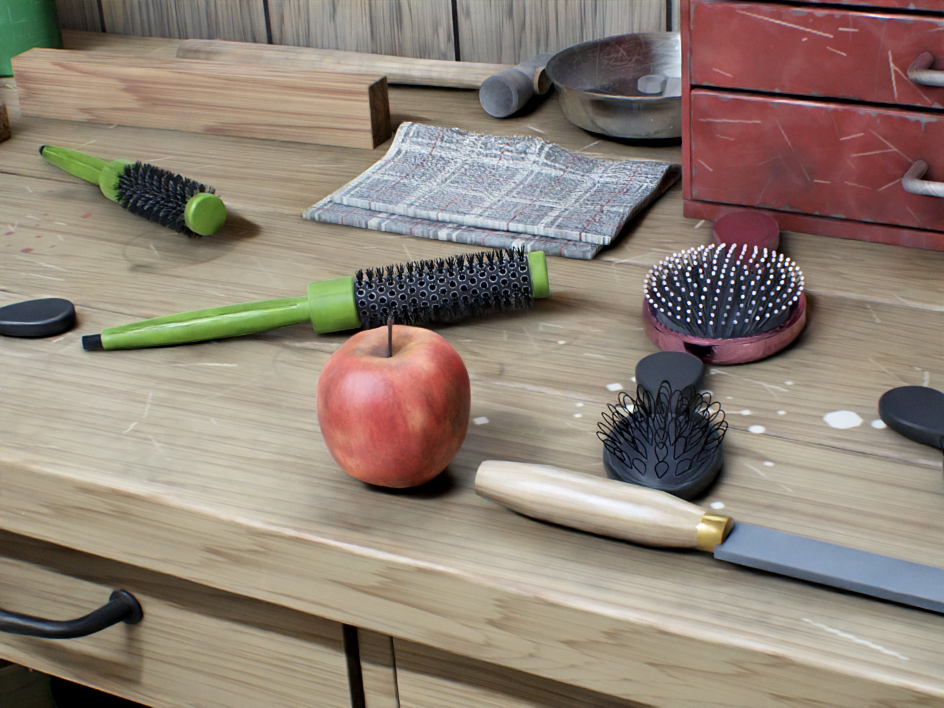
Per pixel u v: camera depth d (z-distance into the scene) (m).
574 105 1.167
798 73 0.967
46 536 0.835
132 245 1.067
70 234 1.091
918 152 0.953
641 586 0.695
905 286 0.939
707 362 0.864
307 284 0.994
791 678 0.652
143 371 0.904
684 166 1.033
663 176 1.079
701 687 0.675
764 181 1.007
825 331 0.895
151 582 0.870
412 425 0.735
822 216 1.005
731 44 0.980
